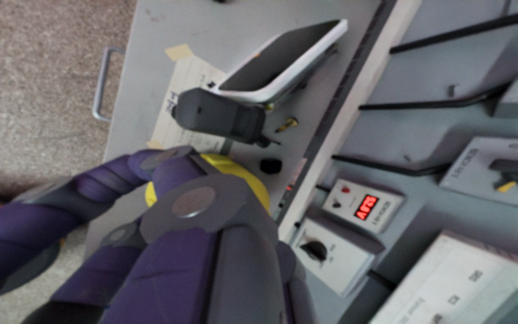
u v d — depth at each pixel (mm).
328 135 476
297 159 558
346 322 406
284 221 539
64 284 74
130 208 337
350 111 442
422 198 344
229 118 207
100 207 71
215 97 189
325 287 453
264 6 313
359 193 381
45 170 819
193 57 287
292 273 55
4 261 50
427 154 349
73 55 717
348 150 466
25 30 631
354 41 472
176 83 290
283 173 550
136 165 70
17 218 54
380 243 383
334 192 422
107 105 840
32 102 711
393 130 398
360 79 436
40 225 56
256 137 240
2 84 654
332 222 445
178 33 264
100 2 696
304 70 288
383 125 415
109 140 274
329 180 492
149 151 74
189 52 281
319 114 523
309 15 368
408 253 347
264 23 325
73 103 775
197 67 296
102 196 70
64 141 812
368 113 444
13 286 746
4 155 731
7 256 51
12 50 634
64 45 693
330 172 493
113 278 79
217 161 320
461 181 262
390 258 366
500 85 272
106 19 723
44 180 832
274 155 492
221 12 282
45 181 835
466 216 300
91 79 774
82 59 734
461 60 335
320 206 499
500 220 274
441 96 348
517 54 288
